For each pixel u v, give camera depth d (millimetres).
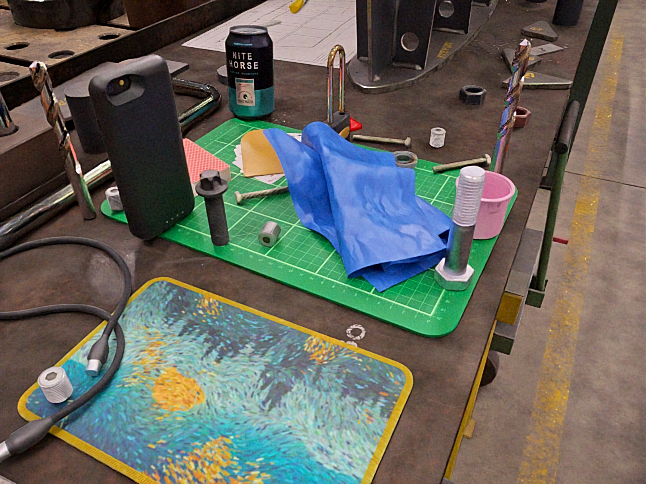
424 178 549
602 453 1211
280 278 430
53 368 337
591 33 1722
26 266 451
